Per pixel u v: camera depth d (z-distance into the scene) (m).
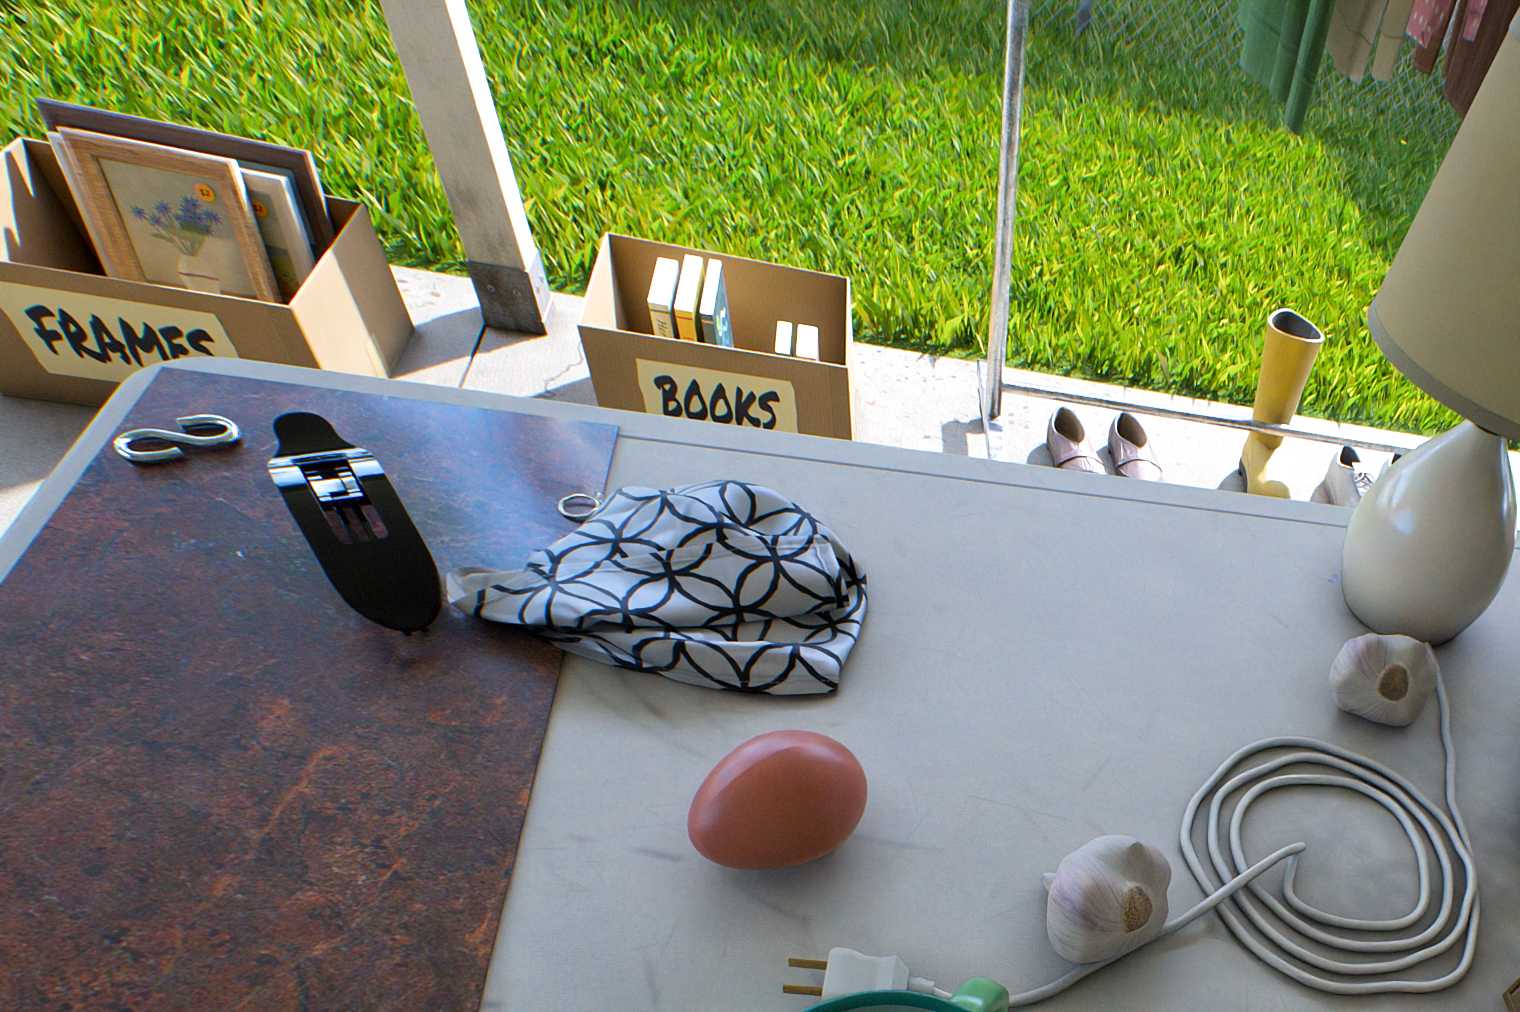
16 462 1.333
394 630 0.458
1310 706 0.609
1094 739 0.542
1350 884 0.530
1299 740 0.580
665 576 0.498
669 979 0.397
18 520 0.442
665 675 0.485
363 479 0.446
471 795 0.420
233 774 0.397
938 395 2.040
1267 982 0.477
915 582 0.578
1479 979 0.515
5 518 1.278
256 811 0.391
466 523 0.509
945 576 0.588
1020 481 0.667
